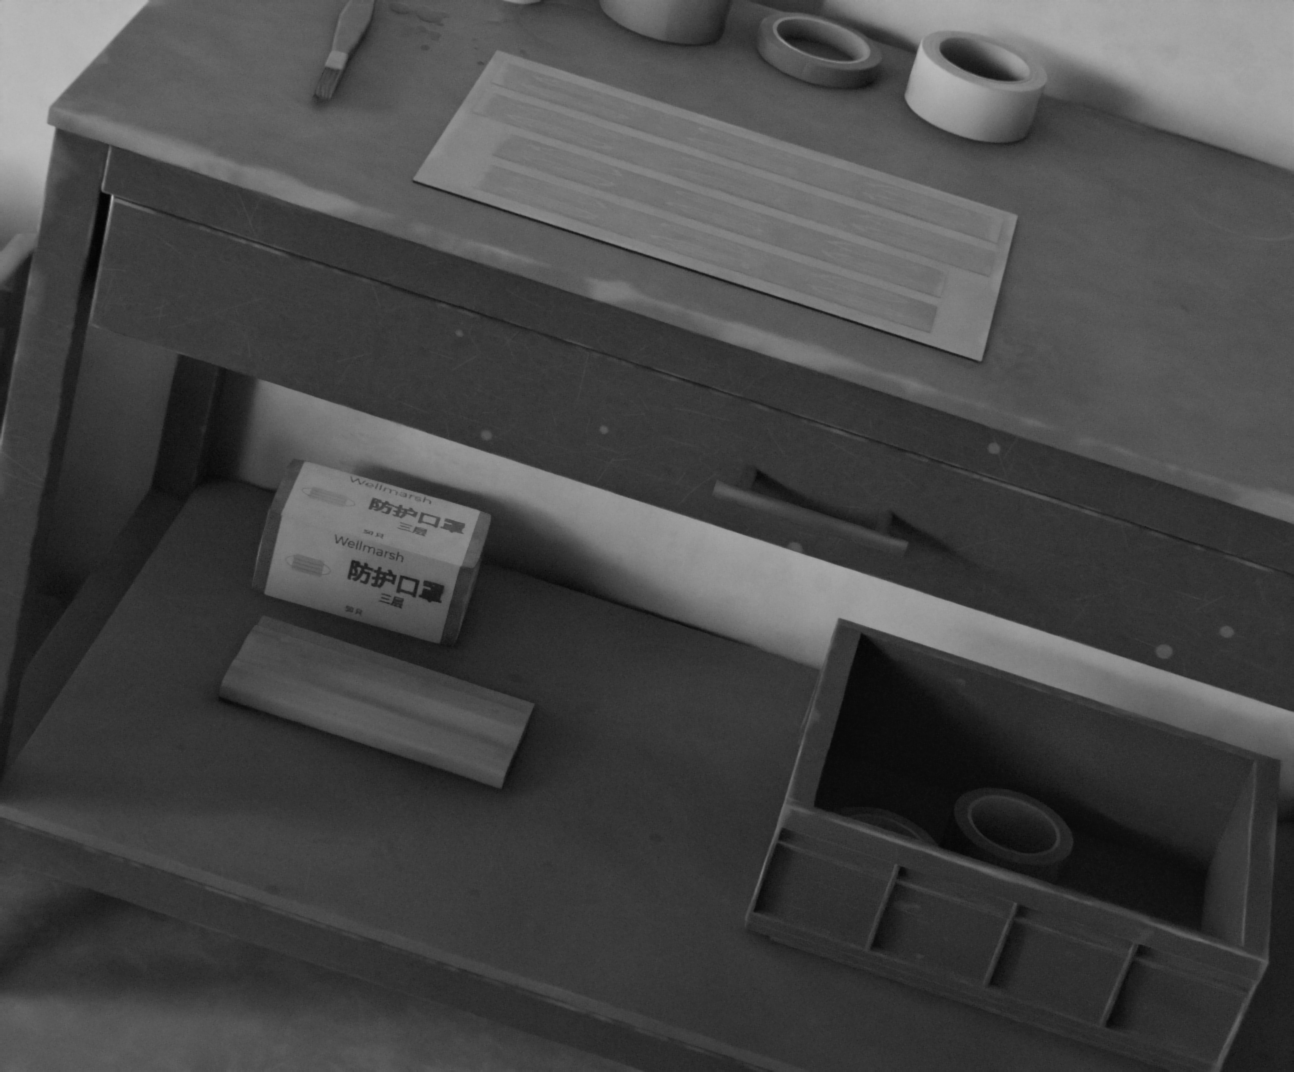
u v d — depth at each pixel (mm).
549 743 2933
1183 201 2722
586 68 2649
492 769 2846
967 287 2485
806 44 2800
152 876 2680
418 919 2687
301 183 2365
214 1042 2809
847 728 2994
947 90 2706
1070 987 2737
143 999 2832
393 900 2699
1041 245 2584
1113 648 2422
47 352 2469
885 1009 2739
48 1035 2766
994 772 2986
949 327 2423
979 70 2785
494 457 3118
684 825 2882
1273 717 3092
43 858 2692
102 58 2452
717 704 3049
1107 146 2777
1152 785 2962
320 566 2992
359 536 2973
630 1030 2662
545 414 2419
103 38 2991
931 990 2770
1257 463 2369
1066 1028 2755
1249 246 2679
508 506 3140
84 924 2893
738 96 2677
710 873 2834
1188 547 2372
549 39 2678
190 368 3071
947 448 2366
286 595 3012
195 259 2414
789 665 3133
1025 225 2607
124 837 2682
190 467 3121
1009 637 3105
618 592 3162
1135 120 2845
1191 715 3107
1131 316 2518
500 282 2371
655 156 2539
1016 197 2647
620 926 2744
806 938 2754
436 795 2830
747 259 2432
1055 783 2980
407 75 2557
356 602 3006
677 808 2900
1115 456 2339
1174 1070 2762
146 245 2416
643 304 2353
